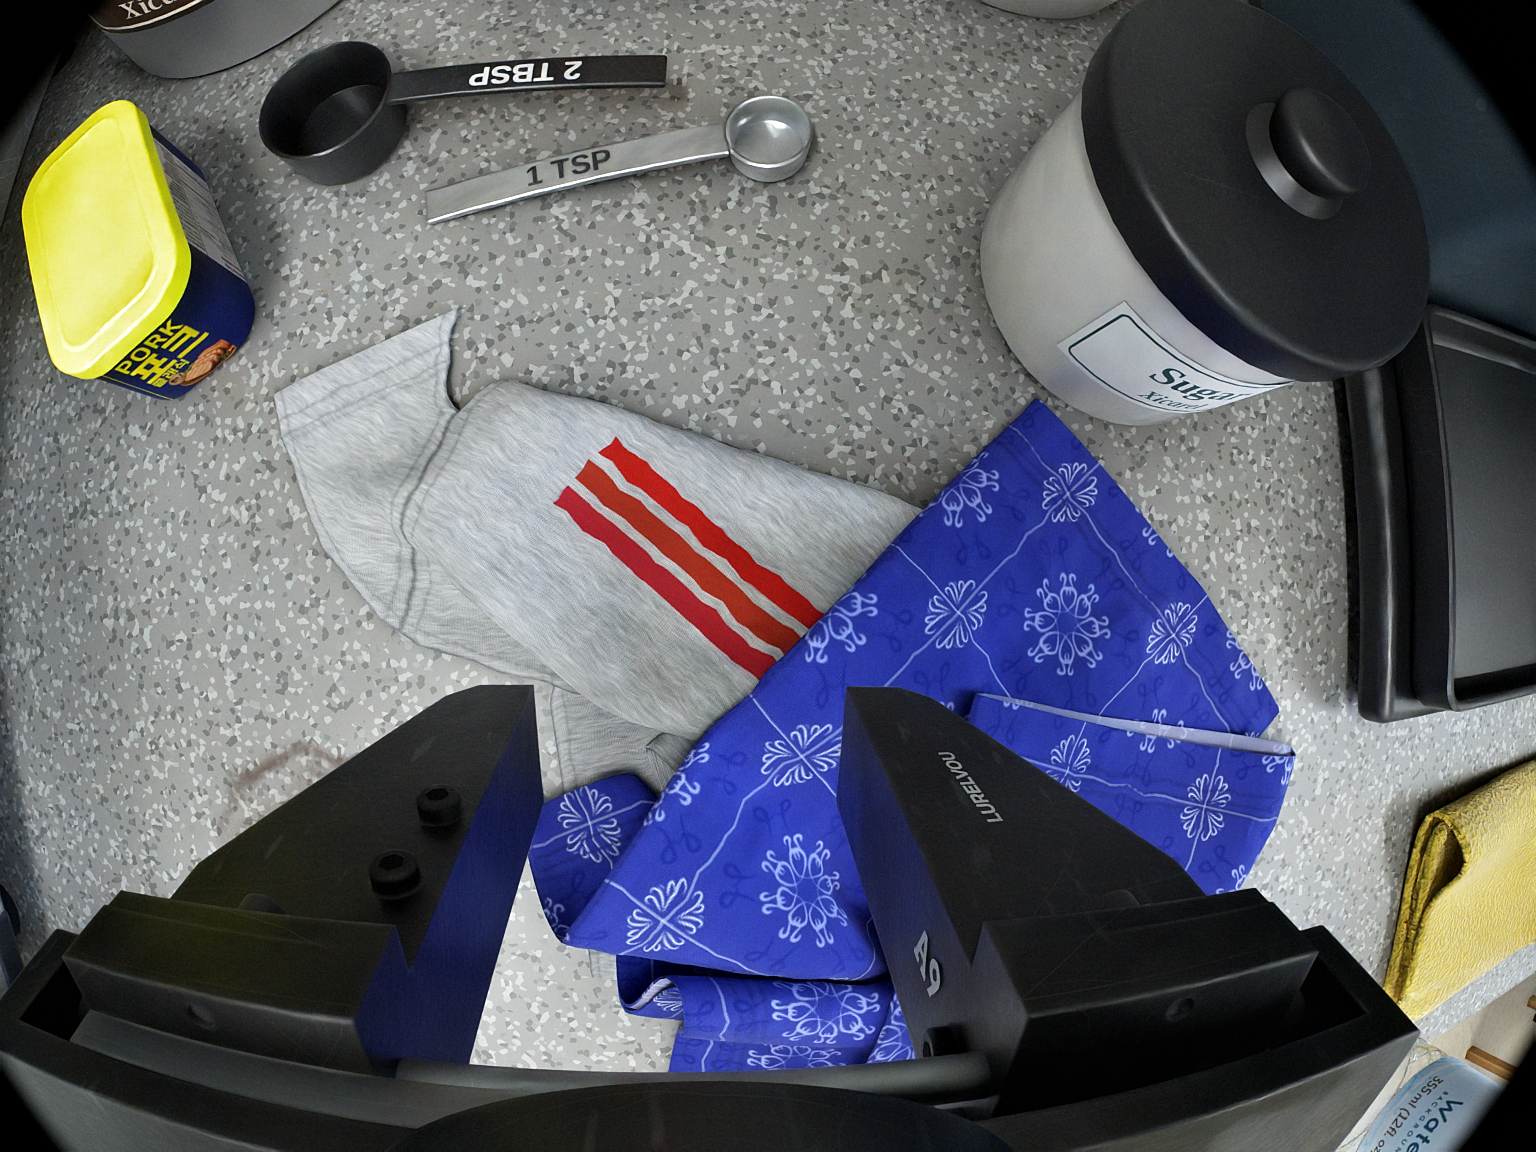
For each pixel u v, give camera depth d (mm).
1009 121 226
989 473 220
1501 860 238
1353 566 240
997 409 227
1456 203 155
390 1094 53
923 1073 64
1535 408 217
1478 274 168
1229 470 234
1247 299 134
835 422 223
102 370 161
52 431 199
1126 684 224
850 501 211
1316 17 187
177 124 200
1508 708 252
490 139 212
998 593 214
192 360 191
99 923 55
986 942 68
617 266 216
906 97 223
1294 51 135
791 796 203
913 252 224
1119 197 139
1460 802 234
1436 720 247
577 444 204
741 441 220
